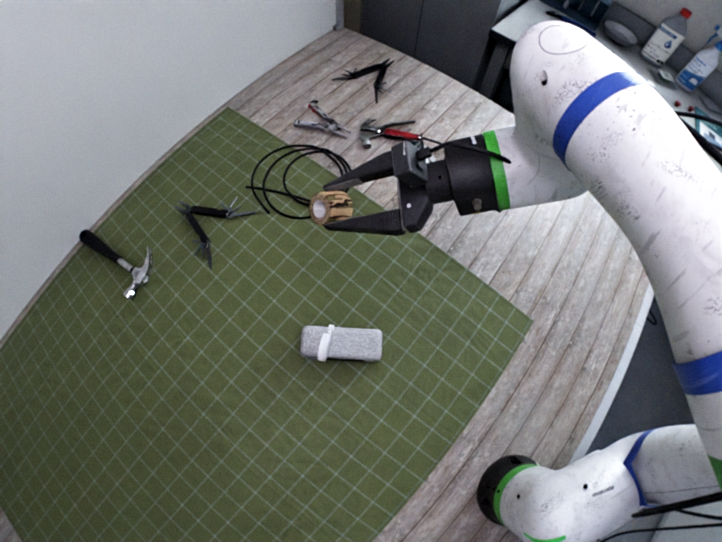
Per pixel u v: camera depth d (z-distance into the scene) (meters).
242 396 0.666
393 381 0.680
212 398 0.662
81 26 0.465
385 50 1.023
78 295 0.732
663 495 0.334
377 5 1.226
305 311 0.727
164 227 0.794
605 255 0.778
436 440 0.639
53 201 0.650
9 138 0.477
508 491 0.502
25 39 0.397
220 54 0.797
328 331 0.668
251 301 0.733
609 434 1.276
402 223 0.450
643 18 0.903
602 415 0.646
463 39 1.124
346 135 0.887
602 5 0.942
